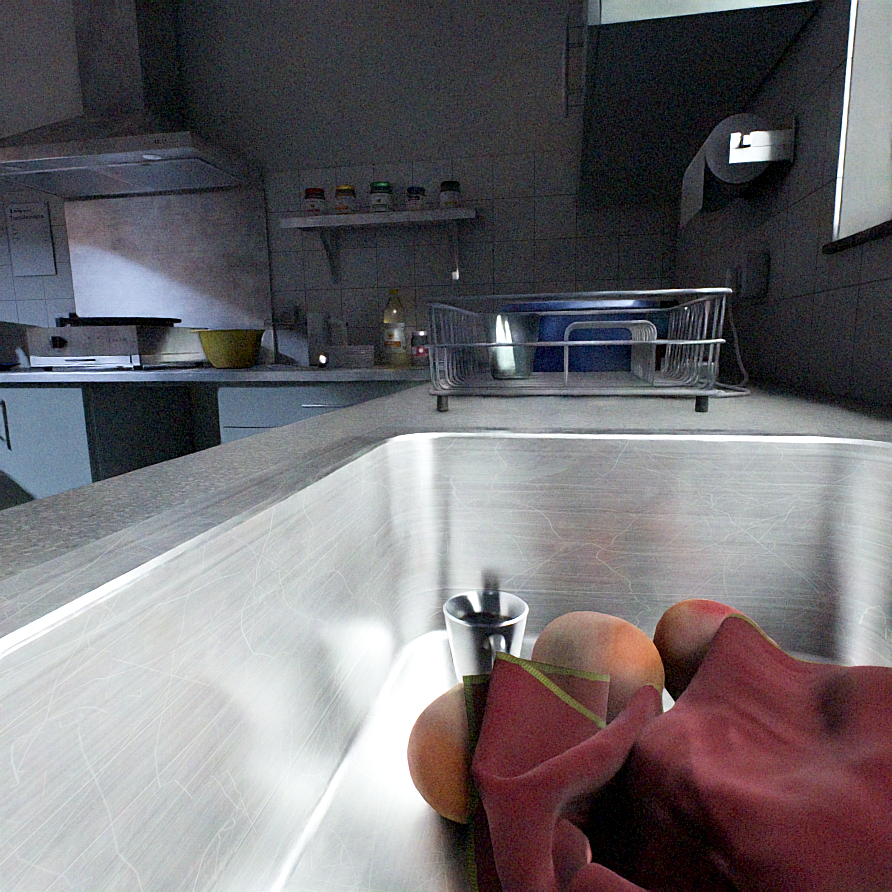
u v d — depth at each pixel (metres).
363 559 0.430
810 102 0.949
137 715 0.208
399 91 2.279
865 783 0.241
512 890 0.267
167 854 0.219
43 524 0.279
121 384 2.050
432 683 0.458
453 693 0.331
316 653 0.348
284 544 0.317
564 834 0.293
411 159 2.311
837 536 0.465
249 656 0.279
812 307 0.929
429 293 2.372
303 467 0.386
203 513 0.284
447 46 2.223
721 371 1.434
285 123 2.378
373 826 0.323
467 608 0.478
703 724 0.304
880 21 0.812
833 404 0.709
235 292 2.508
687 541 0.492
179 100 2.413
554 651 0.384
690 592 0.495
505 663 0.307
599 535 0.504
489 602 0.481
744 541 0.483
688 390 0.657
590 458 0.500
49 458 2.128
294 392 1.917
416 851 0.307
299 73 2.337
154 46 2.265
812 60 0.944
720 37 0.993
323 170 2.372
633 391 0.642
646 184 1.933
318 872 0.296
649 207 2.176
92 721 0.189
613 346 1.208
